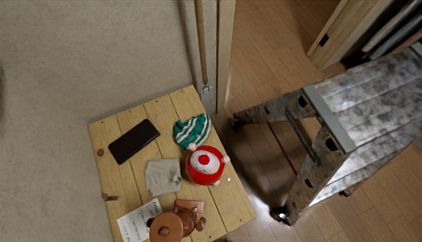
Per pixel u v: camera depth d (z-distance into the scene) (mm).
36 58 473
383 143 691
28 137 462
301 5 1726
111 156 715
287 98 578
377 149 682
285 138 1249
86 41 491
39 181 441
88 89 632
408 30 990
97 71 586
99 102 710
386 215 1088
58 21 425
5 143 399
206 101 1090
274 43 1551
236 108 1324
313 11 1699
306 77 1433
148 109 791
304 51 1526
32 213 393
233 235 1036
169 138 746
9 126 425
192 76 823
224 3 558
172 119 776
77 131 679
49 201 444
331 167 500
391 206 1106
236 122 1158
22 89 508
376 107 493
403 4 1114
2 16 375
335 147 482
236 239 1029
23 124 464
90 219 554
